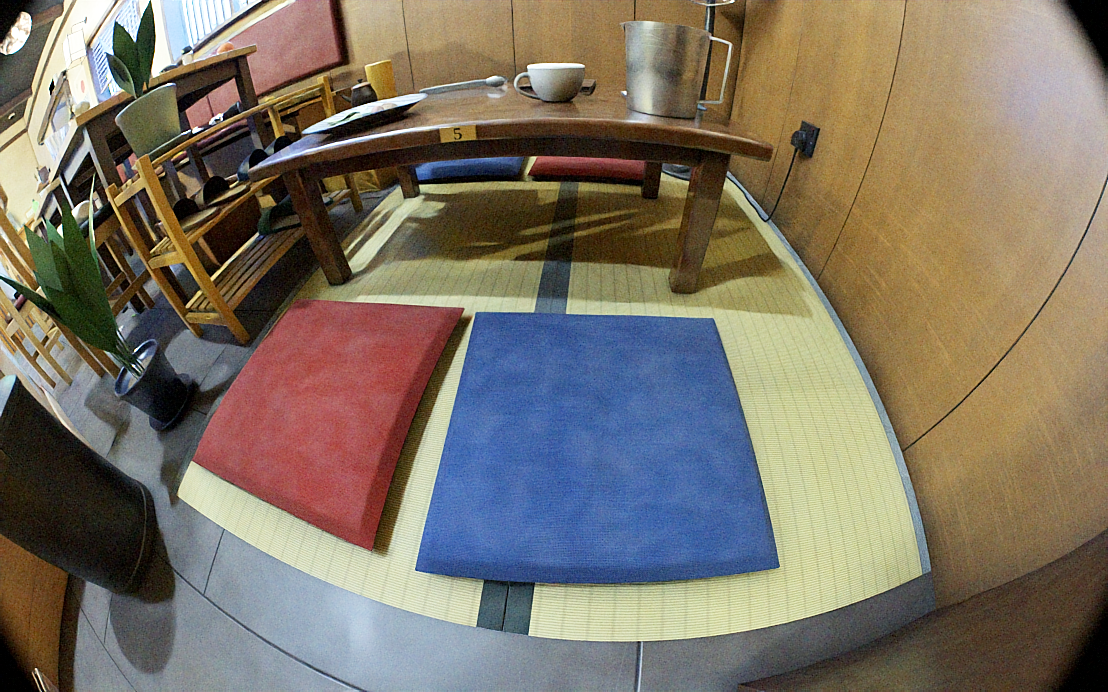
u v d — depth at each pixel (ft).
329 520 1.090
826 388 1.586
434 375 1.738
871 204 1.542
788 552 1.046
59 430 0.485
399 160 1.655
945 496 0.847
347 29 3.028
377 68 2.158
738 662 0.787
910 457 1.170
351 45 3.230
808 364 1.711
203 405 1.570
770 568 0.961
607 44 3.255
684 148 1.495
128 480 0.930
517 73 3.659
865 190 1.576
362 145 1.401
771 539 1.018
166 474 1.196
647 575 0.990
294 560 1.043
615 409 1.400
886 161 1.311
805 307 2.056
